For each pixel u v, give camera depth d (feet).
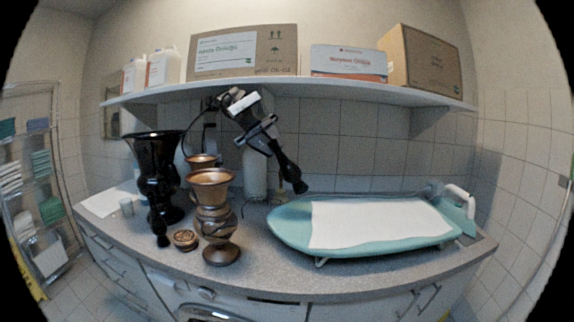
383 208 1.813
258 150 1.650
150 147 1.458
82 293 1.361
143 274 1.435
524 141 1.103
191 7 2.586
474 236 1.161
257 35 1.708
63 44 1.611
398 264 1.218
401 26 1.497
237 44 1.738
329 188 3.029
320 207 1.901
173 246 1.388
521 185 1.136
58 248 1.427
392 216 1.621
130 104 2.292
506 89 1.431
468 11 1.729
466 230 1.295
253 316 1.390
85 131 3.398
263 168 2.516
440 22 2.186
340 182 2.994
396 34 1.631
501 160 1.764
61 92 2.263
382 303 1.200
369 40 2.510
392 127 2.745
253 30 1.698
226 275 1.172
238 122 1.654
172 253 1.290
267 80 1.731
